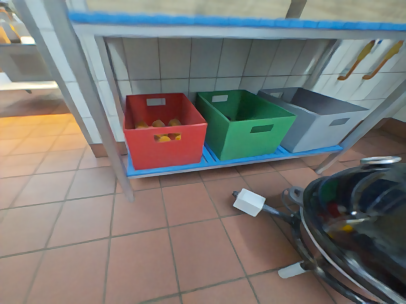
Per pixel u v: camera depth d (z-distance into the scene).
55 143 1.047
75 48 0.287
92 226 0.612
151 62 0.641
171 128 0.474
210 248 0.556
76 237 0.578
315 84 0.867
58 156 0.941
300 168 0.894
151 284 0.475
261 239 0.584
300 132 0.625
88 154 0.961
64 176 0.815
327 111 0.739
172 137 0.756
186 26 0.300
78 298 0.448
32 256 0.528
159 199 0.714
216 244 0.567
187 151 0.558
